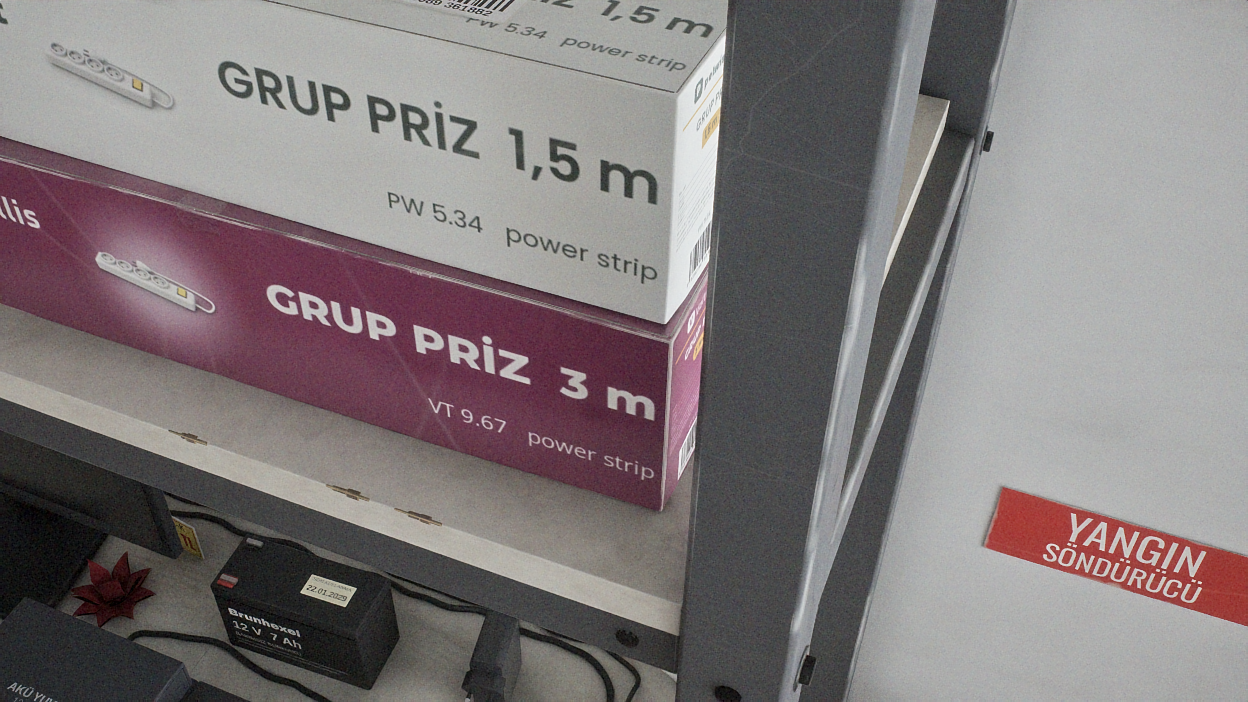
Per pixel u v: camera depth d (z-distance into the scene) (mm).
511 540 443
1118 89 691
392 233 421
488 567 453
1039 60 698
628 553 439
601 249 388
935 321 766
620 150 361
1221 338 764
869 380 532
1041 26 685
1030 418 861
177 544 1130
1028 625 993
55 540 1265
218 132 425
